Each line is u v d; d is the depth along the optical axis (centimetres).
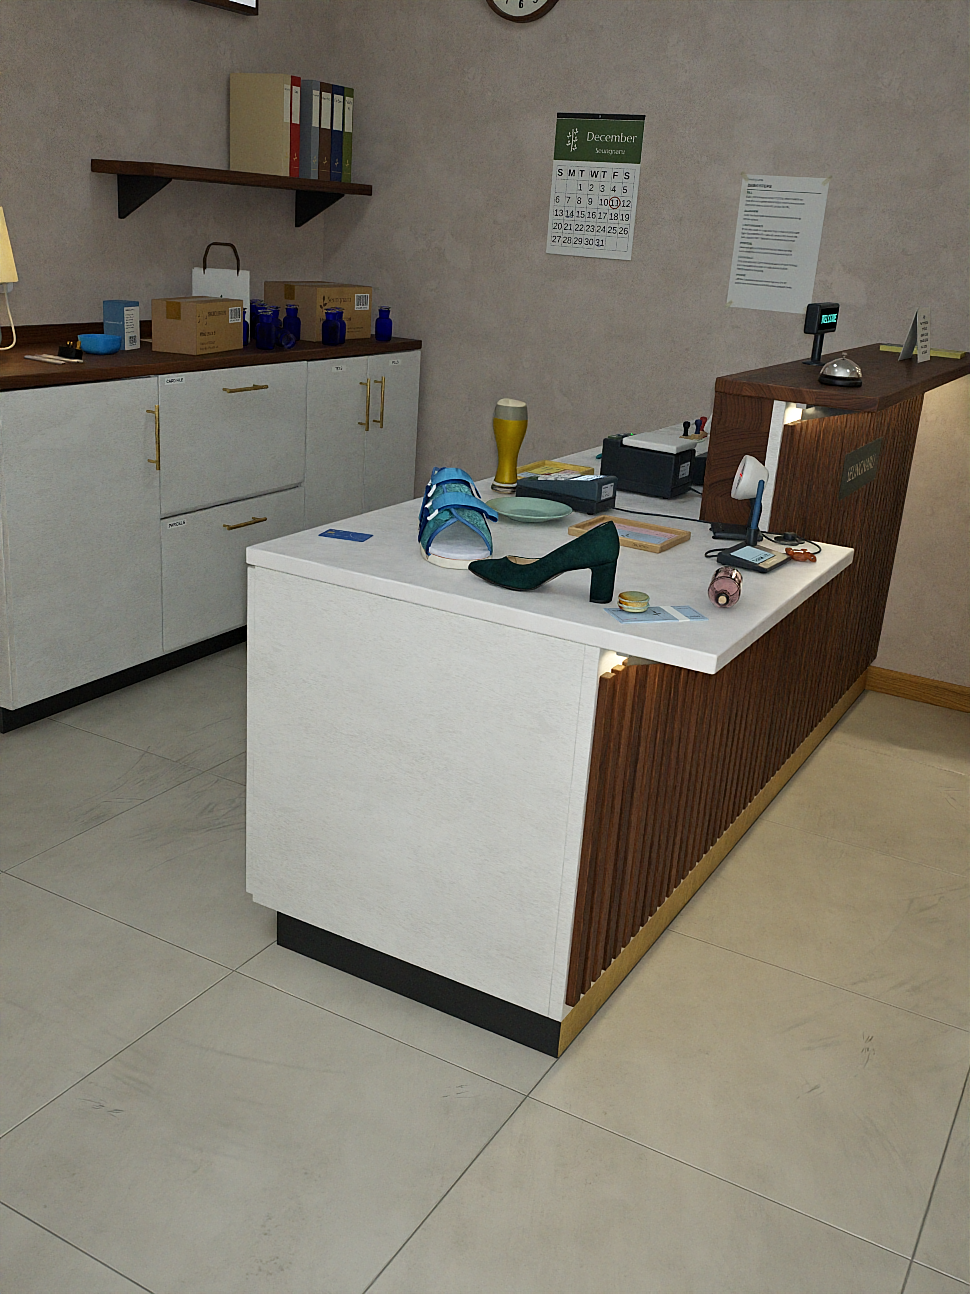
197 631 358.4
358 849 214.1
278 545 211.4
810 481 261.9
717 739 242.1
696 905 255.9
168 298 346.6
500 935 203.5
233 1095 191.9
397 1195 174.7
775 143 360.1
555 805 191.6
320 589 203.5
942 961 242.1
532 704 188.9
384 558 208.1
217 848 264.6
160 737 316.8
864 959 240.9
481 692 193.0
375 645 200.9
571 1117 192.4
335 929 221.7
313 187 395.8
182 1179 174.8
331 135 399.8
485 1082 198.8
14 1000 210.5
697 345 386.8
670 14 365.3
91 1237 164.0
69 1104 187.5
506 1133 188.1
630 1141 188.3
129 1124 184.3
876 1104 200.4
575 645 182.6
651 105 374.8
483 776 196.9
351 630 202.5
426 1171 179.5
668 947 240.1
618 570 211.2
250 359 352.5
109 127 349.5
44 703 321.9
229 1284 158.4
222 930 235.0
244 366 352.0
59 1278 157.4
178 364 327.8
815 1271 166.9
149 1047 201.3
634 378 399.8
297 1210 170.8
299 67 413.1
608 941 209.6
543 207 400.1
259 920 239.2
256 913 241.5
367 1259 163.7
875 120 345.6
